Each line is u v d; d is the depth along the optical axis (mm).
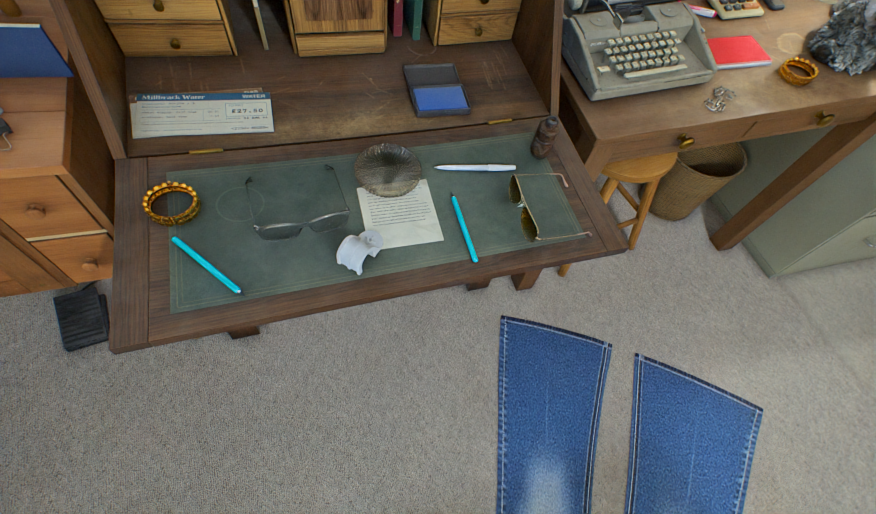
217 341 1447
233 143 867
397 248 798
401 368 1468
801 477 1463
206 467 1280
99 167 943
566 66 1140
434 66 1040
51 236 935
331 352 1468
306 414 1370
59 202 870
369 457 1332
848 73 1227
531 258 822
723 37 1260
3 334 1399
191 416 1337
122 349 673
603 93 1065
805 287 1816
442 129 960
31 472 1245
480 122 976
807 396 1595
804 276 1841
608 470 1396
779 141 1692
